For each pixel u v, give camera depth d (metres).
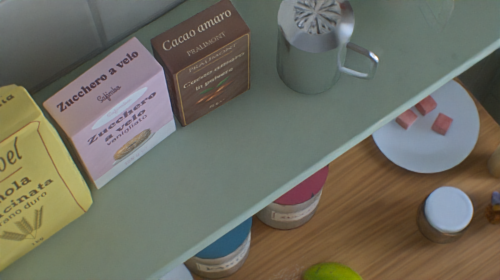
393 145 1.454
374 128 0.817
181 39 0.709
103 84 0.679
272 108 0.814
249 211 0.783
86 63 0.827
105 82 0.679
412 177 1.446
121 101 0.678
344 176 1.445
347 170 1.449
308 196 1.269
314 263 1.397
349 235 1.413
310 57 0.743
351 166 1.451
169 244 0.771
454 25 0.845
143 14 0.828
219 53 0.715
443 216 1.343
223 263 1.294
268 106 0.815
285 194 1.267
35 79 0.803
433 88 0.832
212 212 0.781
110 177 0.783
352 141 0.807
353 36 0.840
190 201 0.784
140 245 0.770
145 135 0.764
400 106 0.817
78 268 0.763
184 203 0.783
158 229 0.775
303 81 0.792
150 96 0.708
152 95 0.709
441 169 1.433
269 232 1.412
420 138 1.466
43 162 0.645
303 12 0.739
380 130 1.459
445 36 0.841
